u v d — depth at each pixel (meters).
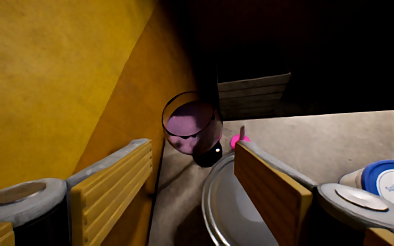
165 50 0.533
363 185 0.217
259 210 0.057
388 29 0.932
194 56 1.146
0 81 0.124
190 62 0.970
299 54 1.143
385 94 1.168
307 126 0.371
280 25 0.959
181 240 0.299
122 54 0.293
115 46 0.274
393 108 1.091
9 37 0.132
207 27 1.001
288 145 0.356
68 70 0.184
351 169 0.298
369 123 0.339
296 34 1.005
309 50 1.107
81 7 0.208
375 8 0.835
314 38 1.021
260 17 0.924
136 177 0.069
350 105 1.188
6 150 0.125
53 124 0.163
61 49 0.177
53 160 0.160
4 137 0.124
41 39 0.157
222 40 1.080
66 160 0.173
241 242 0.168
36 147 0.146
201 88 1.385
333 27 0.946
